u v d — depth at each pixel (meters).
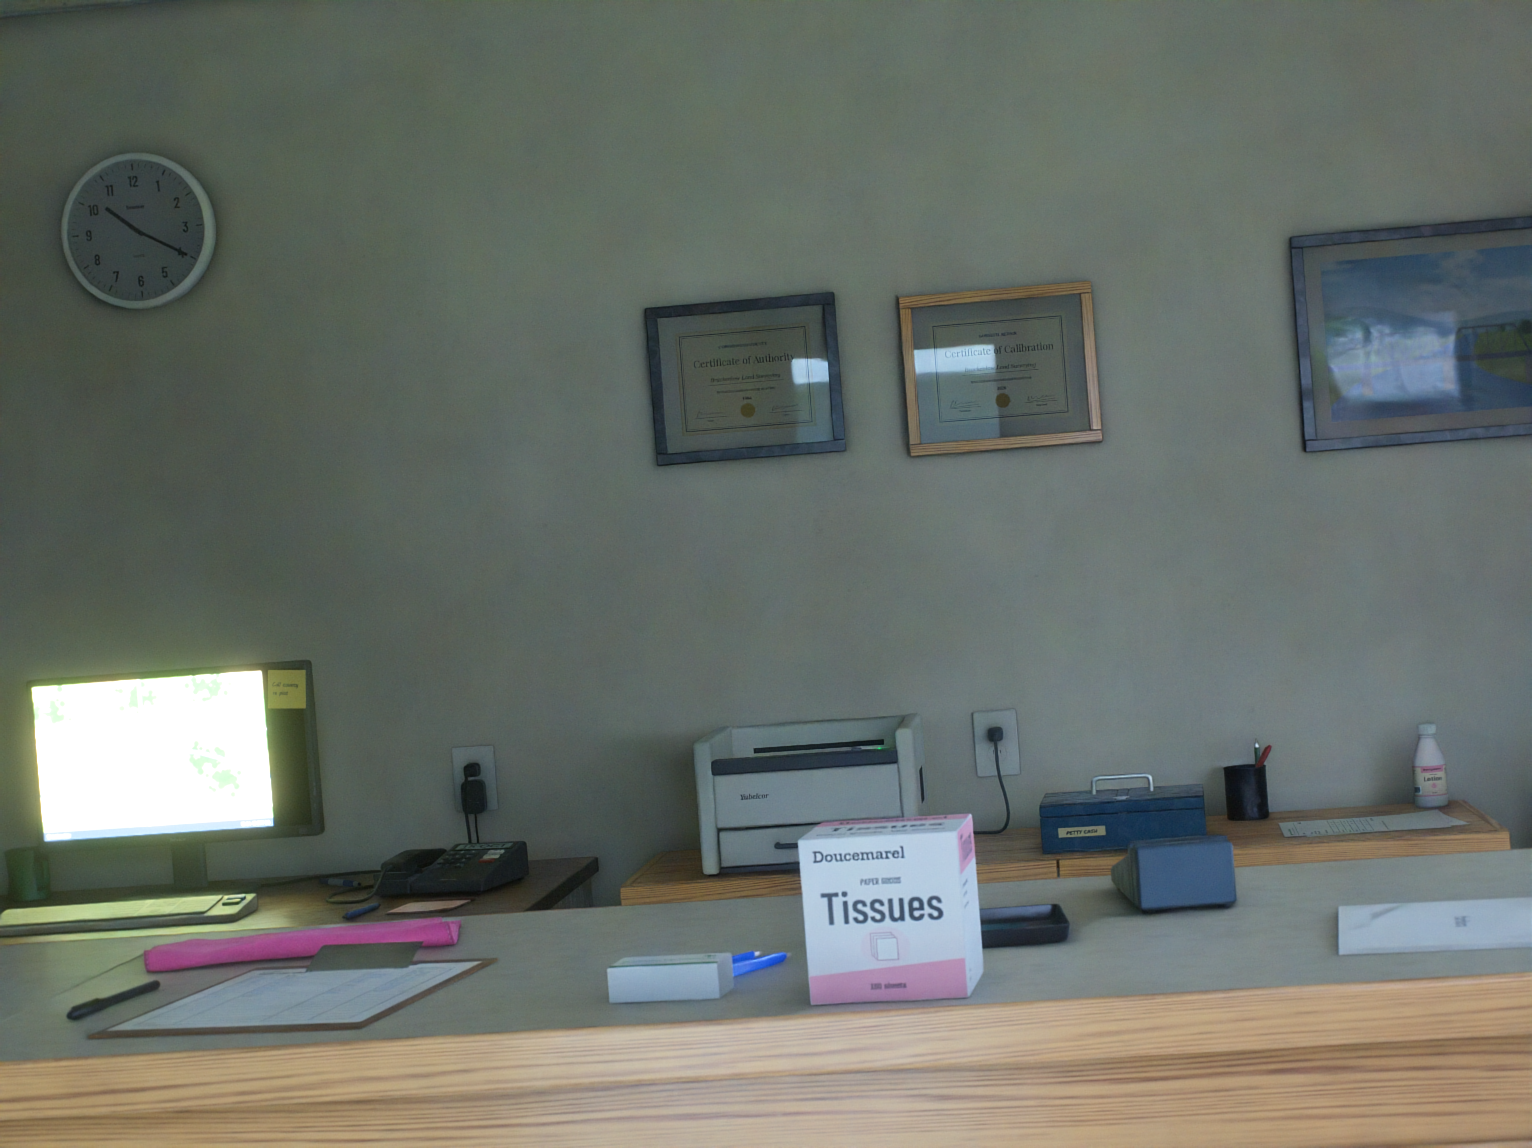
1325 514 5.069
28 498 5.314
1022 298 5.103
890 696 5.156
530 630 5.222
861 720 4.989
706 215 5.171
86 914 4.669
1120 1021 1.981
